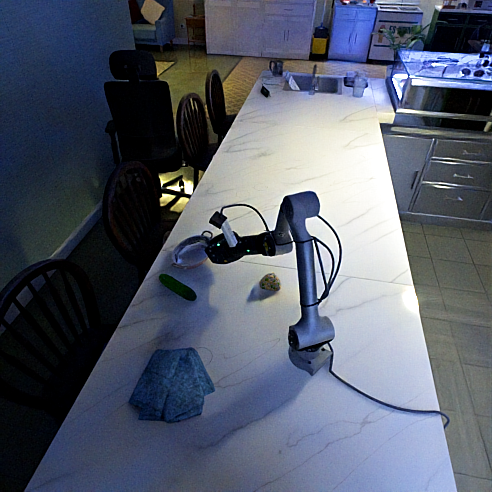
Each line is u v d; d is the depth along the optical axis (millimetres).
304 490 809
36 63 2207
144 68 2341
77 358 1366
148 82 2386
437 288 2544
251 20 6863
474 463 1700
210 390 974
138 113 2554
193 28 7704
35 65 2201
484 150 2602
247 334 1121
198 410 932
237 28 6995
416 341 1111
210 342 1097
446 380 2017
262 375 1018
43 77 2278
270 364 1044
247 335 1118
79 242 2863
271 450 870
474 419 1856
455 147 2627
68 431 897
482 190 2789
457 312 2384
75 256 2739
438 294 2501
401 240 1479
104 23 2826
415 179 2787
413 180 2841
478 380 2019
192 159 2505
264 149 2085
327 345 1095
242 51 7231
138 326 1138
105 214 1563
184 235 1483
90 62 2720
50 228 2531
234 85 5873
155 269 1331
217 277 1305
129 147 2750
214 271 1328
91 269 2637
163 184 3260
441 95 2423
